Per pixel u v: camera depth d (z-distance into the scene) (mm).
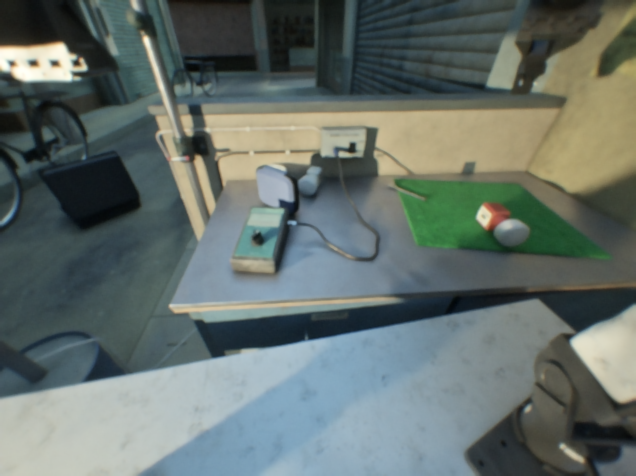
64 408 326
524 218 667
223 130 772
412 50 1931
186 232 1937
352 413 320
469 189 801
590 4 306
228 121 757
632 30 627
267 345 572
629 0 631
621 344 201
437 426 309
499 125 819
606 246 580
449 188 807
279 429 307
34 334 1257
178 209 2209
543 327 416
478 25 1244
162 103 730
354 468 278
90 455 288
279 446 294
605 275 507
